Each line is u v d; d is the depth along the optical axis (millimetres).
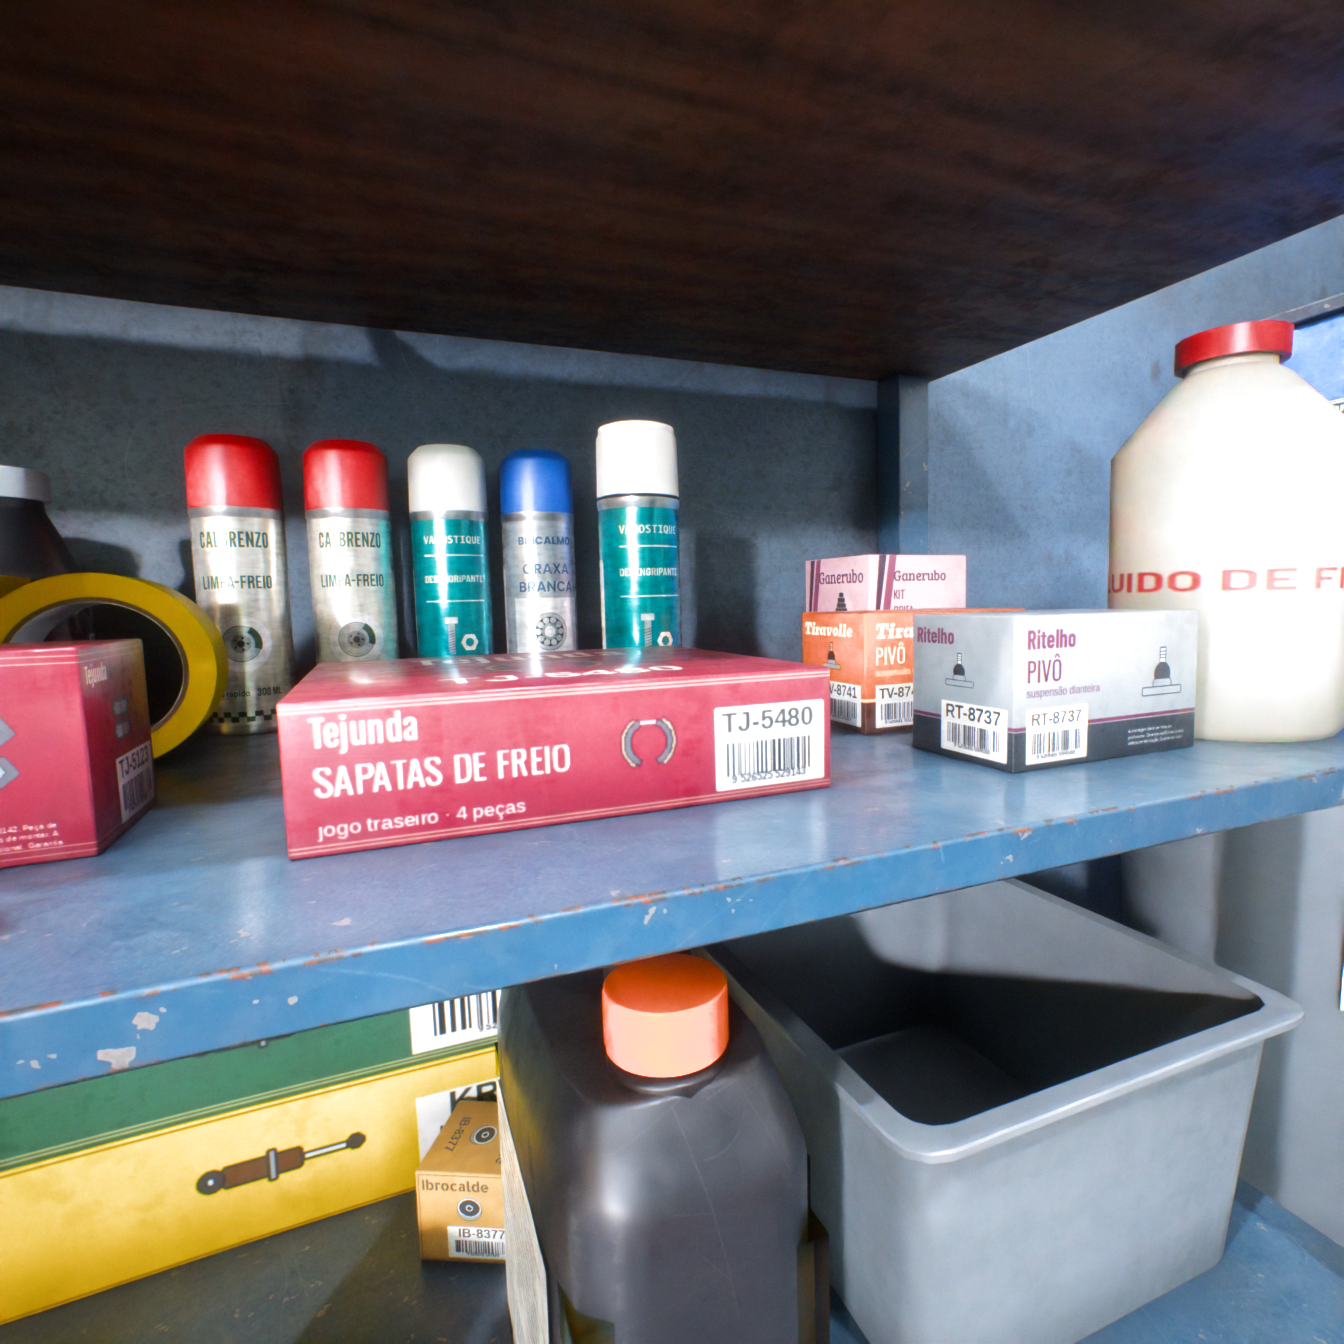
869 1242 413
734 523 790
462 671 354
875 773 367
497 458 692
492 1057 565
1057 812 295
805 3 296
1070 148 397
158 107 351
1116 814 298
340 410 638
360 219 453
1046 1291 411
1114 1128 412
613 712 299
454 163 398
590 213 452
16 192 421
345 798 263
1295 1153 688
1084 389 968
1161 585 435
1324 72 347
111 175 405
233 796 349
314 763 258
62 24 303
